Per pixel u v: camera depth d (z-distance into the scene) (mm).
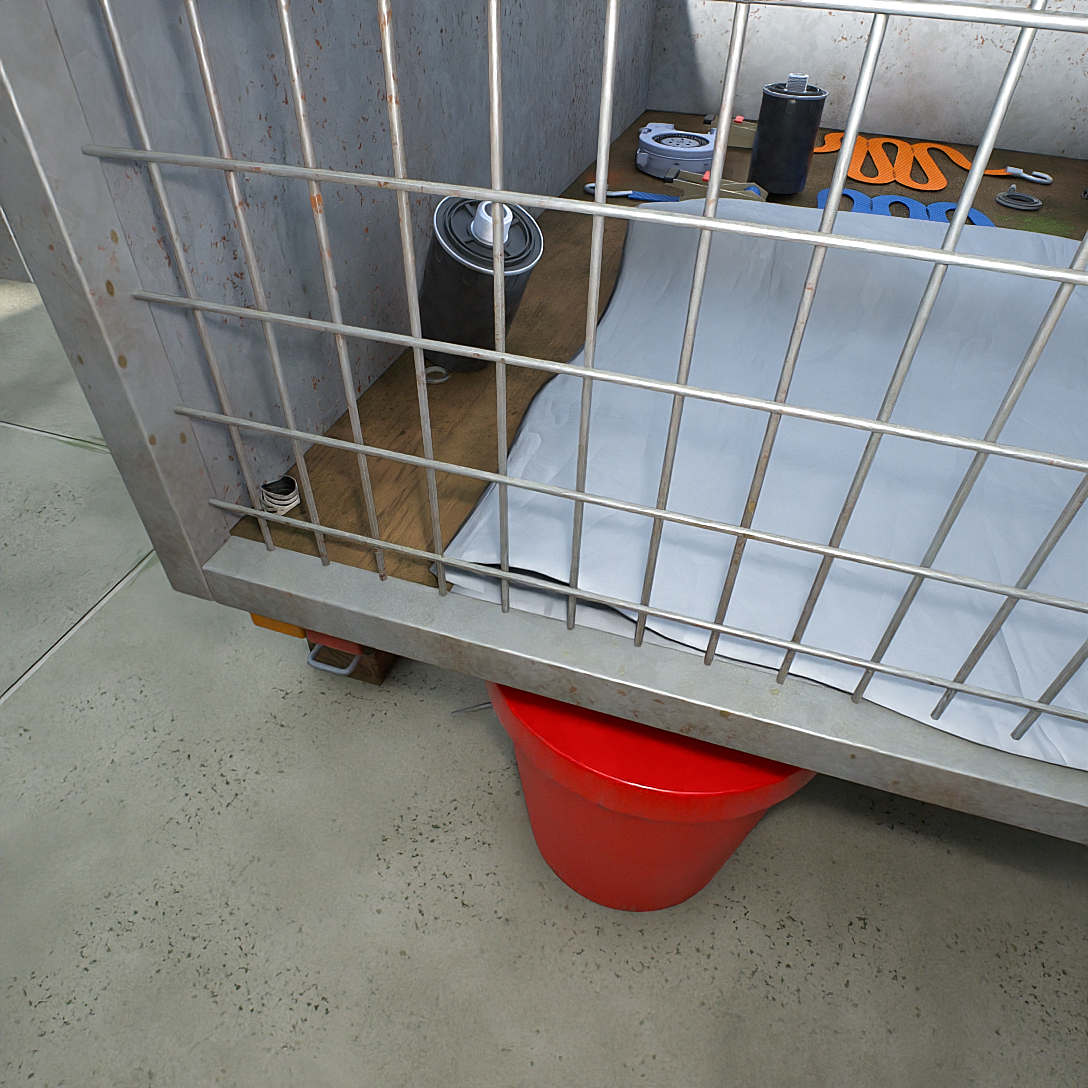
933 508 463
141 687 838
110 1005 598
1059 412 552
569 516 439
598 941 647
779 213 670
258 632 903
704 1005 610
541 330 650
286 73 395
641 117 1264
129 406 337
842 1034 595
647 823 499
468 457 506
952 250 213
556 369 278
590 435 502
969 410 554
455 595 396
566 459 484
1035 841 721
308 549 434
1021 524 453
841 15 1131
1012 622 393
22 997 599
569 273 746
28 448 1179
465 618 384
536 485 320
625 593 387
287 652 881
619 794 456
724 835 532
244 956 630
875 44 187
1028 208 941
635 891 615
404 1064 574
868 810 745
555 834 601
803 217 663
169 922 649
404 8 490
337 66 437
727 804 453
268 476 468
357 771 766
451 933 649
